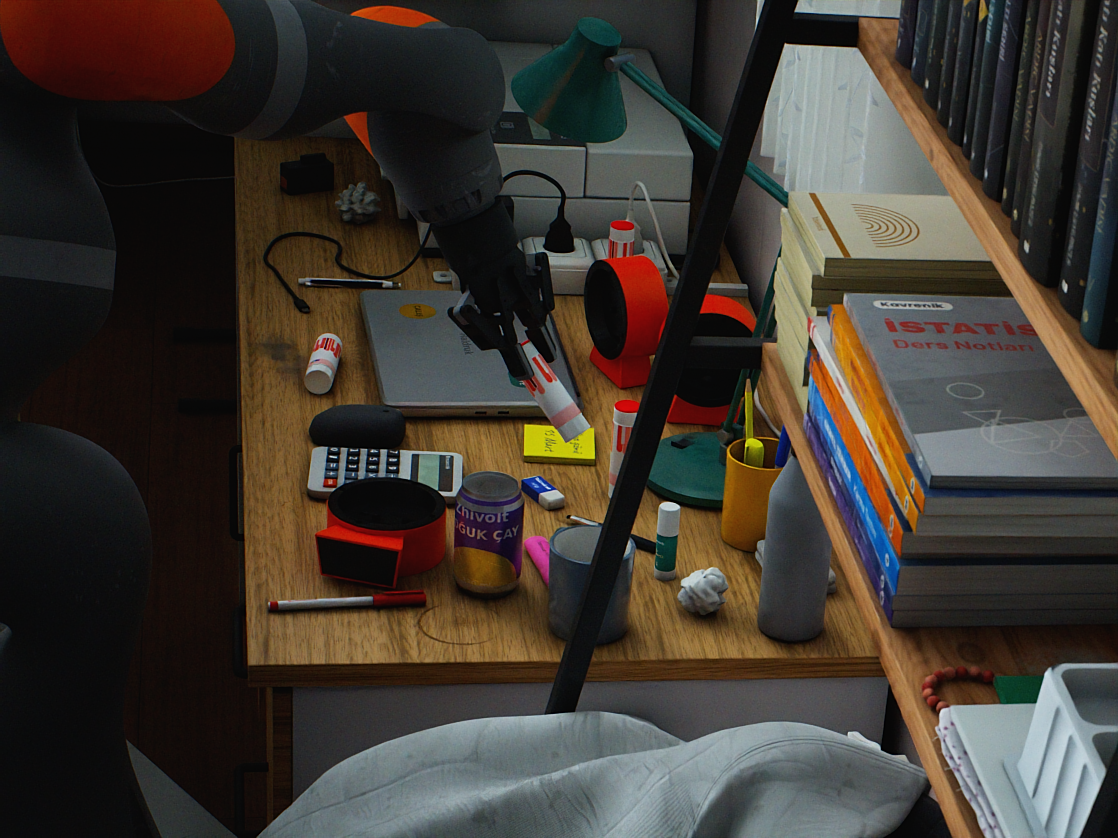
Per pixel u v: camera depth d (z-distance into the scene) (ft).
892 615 5.721
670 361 6.920
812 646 8.815
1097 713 4.951
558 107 9.365
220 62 7.630
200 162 18.500
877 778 6.854
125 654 7.719
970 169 5.717
